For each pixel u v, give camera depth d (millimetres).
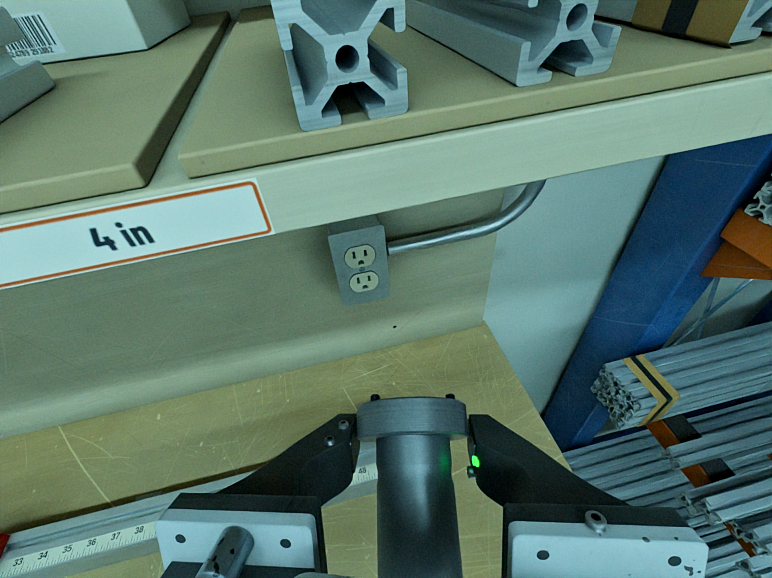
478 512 424
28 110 121
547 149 97
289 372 588
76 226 84
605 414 759
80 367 486
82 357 475
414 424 138
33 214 81
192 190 84
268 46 160
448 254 490
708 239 434
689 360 560
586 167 104
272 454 495
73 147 91
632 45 107
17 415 522
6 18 124
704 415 855
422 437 143
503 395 524
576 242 549
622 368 570
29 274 89
